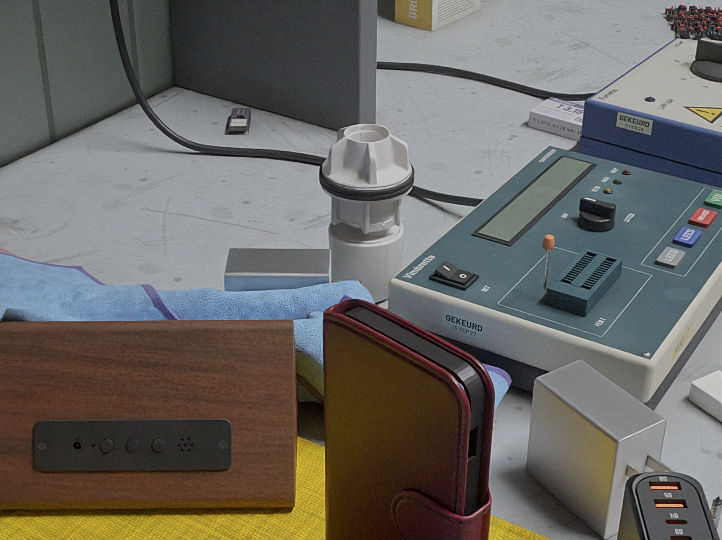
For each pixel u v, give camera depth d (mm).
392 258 721
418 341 445
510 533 563
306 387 628
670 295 658
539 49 1126
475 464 447
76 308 683
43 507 566
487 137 953
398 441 457
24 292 686
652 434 544
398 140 696
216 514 572
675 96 856
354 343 454
